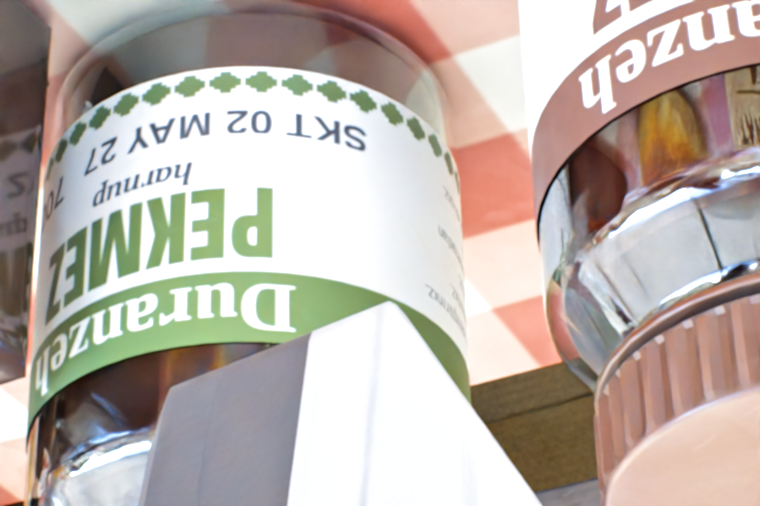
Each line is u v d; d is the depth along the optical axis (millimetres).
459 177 503
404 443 80
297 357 83
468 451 86
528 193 509
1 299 405
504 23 458
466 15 456
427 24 458
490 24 458
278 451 79
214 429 82
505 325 557
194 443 82
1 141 420
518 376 1413
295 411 80
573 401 1384
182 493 80
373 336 82
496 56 467
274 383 82
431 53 466
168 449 82
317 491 76
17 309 408
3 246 410
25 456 609
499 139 492
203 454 81
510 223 519
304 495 76
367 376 80
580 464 1358
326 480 76
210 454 81
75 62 465
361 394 79
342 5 452
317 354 82
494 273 537
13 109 427
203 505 78
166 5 451
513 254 530
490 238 524
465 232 522
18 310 409
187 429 83
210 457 81
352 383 80
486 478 87
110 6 451
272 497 77
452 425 85
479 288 542
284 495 76
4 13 434
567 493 581
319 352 82
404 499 77
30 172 426
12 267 411
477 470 86
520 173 502
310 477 76
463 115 484
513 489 89
